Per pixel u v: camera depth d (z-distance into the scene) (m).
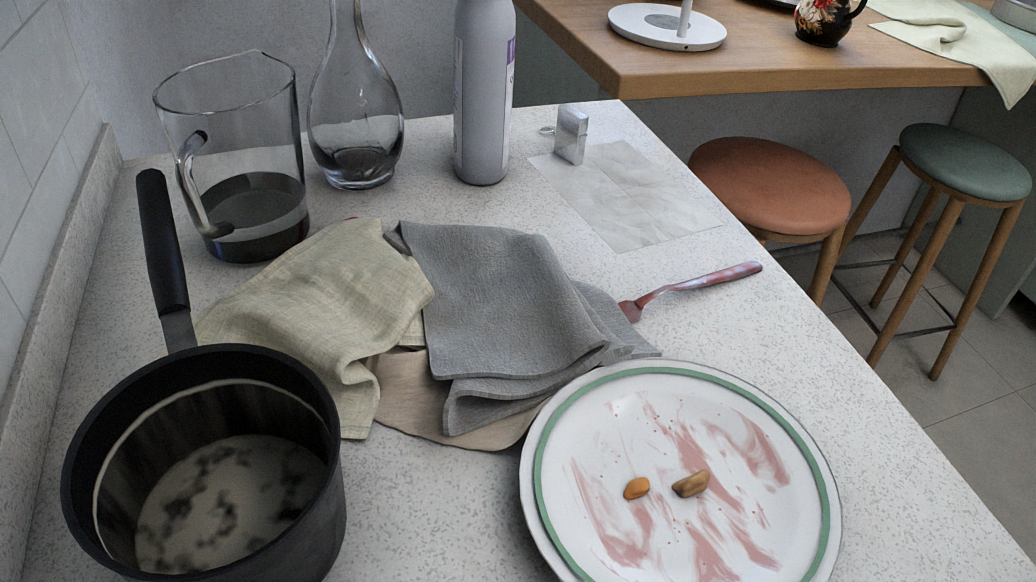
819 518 0.353
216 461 0.386
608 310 0.492
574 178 0.655
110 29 0.708
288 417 0.382
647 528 0.361
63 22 0.535
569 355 0.436
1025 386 1.633
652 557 0.347
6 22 0.419
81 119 0.565
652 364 0.442
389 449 0.406
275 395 0.373
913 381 1.644
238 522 0.356
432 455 0.404
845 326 1.804
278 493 0.372
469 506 0.378
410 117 1.371
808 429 0.425
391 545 0.357
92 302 0.496
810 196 1.102
